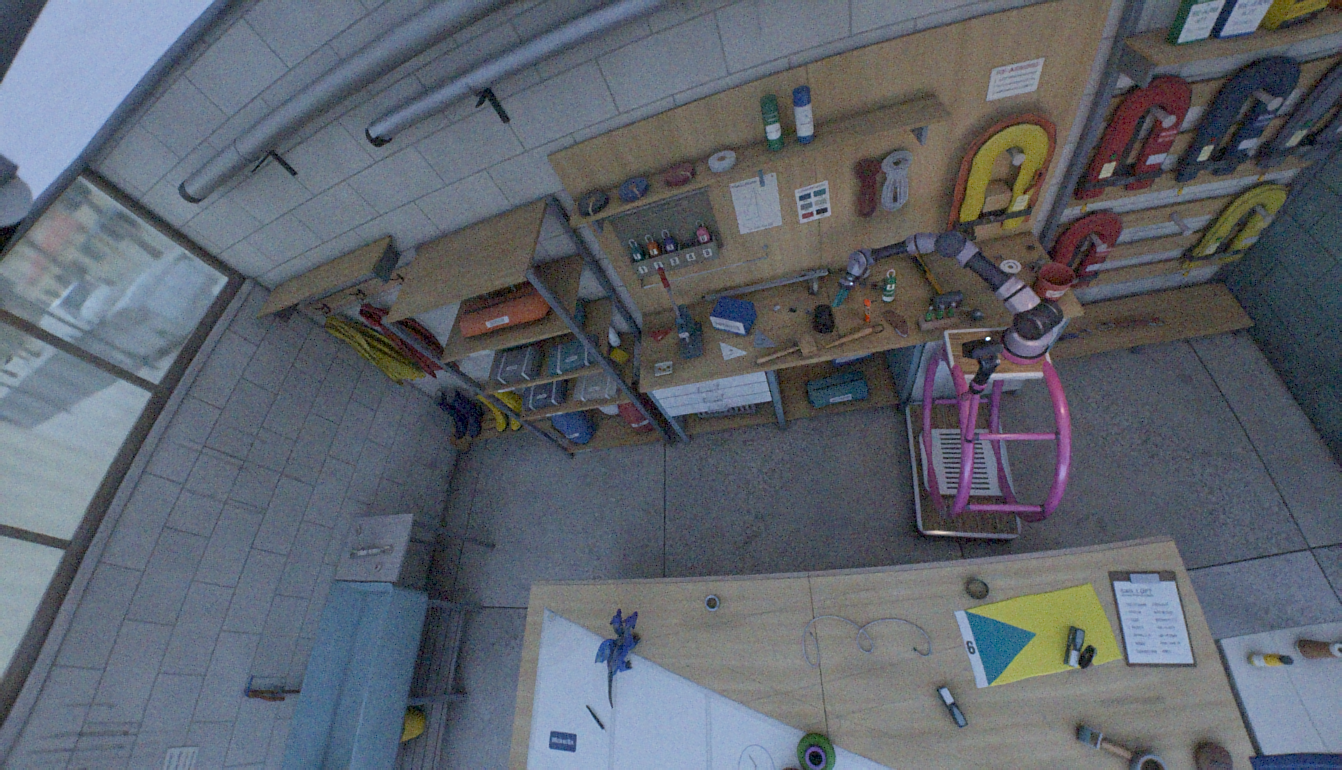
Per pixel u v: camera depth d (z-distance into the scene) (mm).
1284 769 895
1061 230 2000
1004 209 1838
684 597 1825
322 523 2603
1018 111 1531
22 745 1191
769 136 1596
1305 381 1762
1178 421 2049
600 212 1849
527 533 3185
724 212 2024
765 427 2949
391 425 3235
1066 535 2028
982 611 1427
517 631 2823
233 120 1588
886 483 2493
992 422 2144
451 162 1821
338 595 2529
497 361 2507
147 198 1872
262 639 2136
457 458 3833
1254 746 958
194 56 1352
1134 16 1161
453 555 3317
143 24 642
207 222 2033
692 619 1768
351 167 1820
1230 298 2108
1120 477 2049
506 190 1949
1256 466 1793
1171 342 2244
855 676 1472
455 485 3679
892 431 2630
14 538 1318
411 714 2457
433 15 1235
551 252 2278
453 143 1745
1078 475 2135
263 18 1281
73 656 1394
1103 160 1603
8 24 253
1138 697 1133
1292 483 1686
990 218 1845
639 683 1709
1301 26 981
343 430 2855
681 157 1786
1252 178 1630
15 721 1185
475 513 3450
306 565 2456
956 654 1394
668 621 1797
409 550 3185
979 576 1484
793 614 1648
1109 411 2218
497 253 1868
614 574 2798
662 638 1770
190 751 1683
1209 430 1963
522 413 2823
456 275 1902
